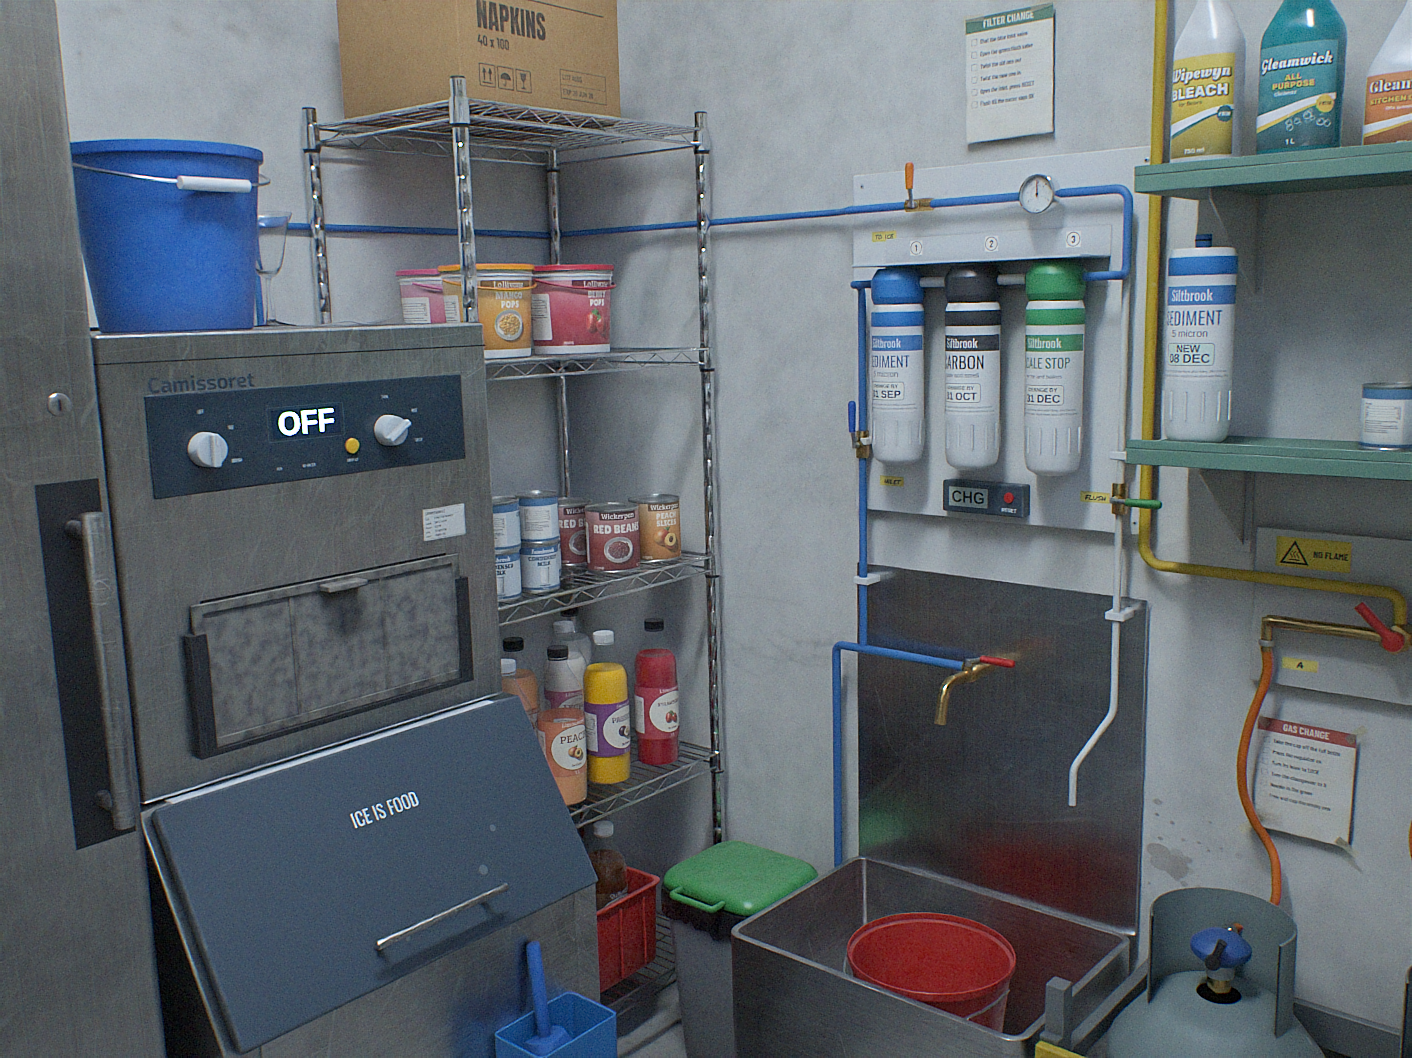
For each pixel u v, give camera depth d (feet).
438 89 6.789
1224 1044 5.713
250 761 5.506
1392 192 5.631
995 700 7.231
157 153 5.166
